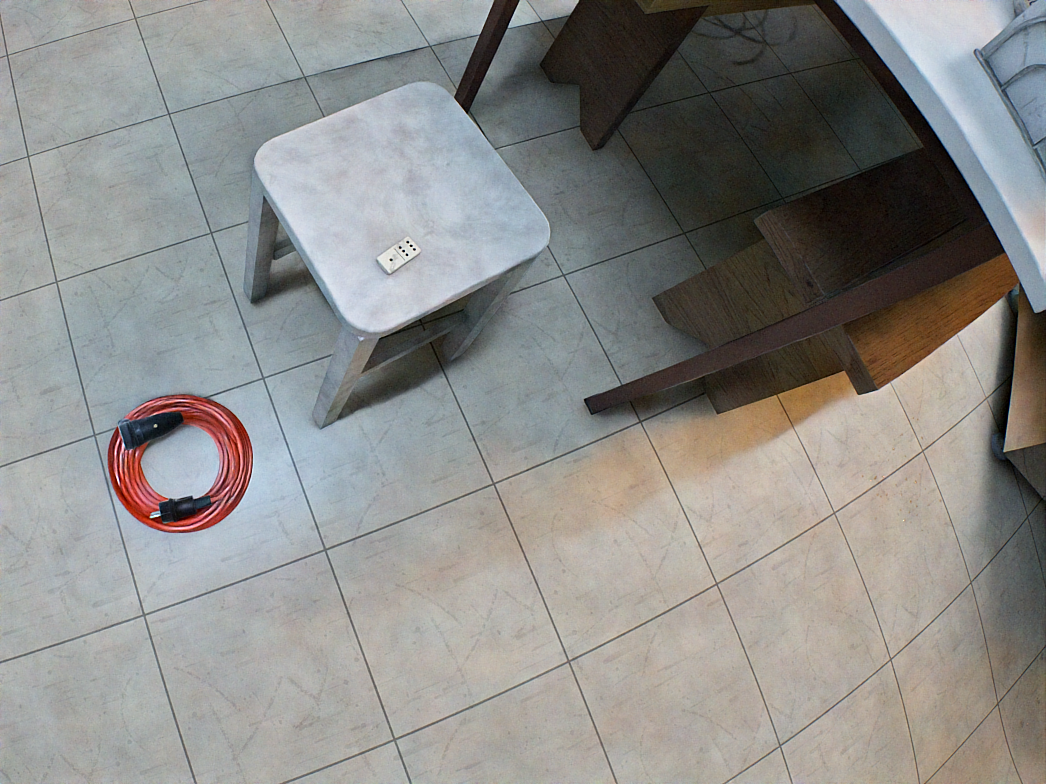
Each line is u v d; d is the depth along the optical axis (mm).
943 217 650
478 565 922
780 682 850
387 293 588
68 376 1019
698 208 1147
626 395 890
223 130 1192
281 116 1205
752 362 889
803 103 1257
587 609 898
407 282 592
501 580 914
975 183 314
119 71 1244
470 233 611
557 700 853
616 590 907
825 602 891
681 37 890
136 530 936
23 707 845
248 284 1004
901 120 1260
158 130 1192
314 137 650
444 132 654
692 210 1145
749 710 838
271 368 1027
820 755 804
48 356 1031
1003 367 1037
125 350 1036
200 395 1010
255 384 1018
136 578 912
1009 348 1053
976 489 948
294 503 953
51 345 1038
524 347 1044
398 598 905
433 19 1304
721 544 929
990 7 372
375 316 580
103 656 873
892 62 348
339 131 653
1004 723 777
